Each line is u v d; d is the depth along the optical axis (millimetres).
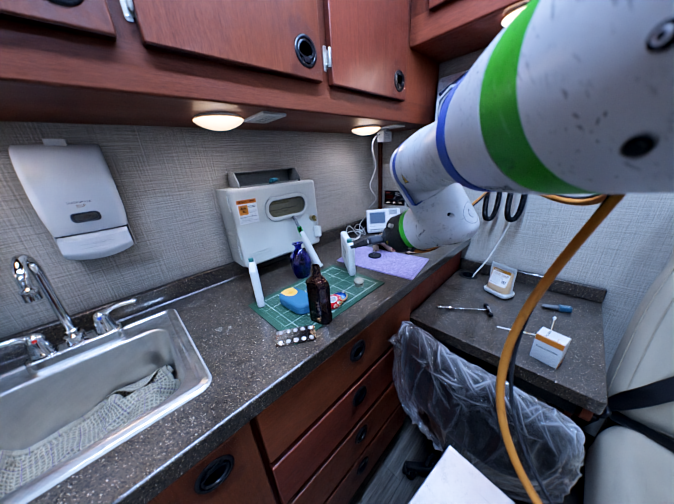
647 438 640
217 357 499
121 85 360
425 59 912
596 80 80
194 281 770
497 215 1009
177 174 690
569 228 856
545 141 110
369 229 1248
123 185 613
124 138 595
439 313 857
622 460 595
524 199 877
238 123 591
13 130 476
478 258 1120
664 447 623
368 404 750
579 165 105
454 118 179
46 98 364
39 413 482
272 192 787
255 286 632
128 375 578
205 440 352
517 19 122
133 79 368
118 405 516
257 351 508
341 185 1174
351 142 1157
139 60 368
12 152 448
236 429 389
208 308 683
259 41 465
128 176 616
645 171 87
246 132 800
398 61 773
